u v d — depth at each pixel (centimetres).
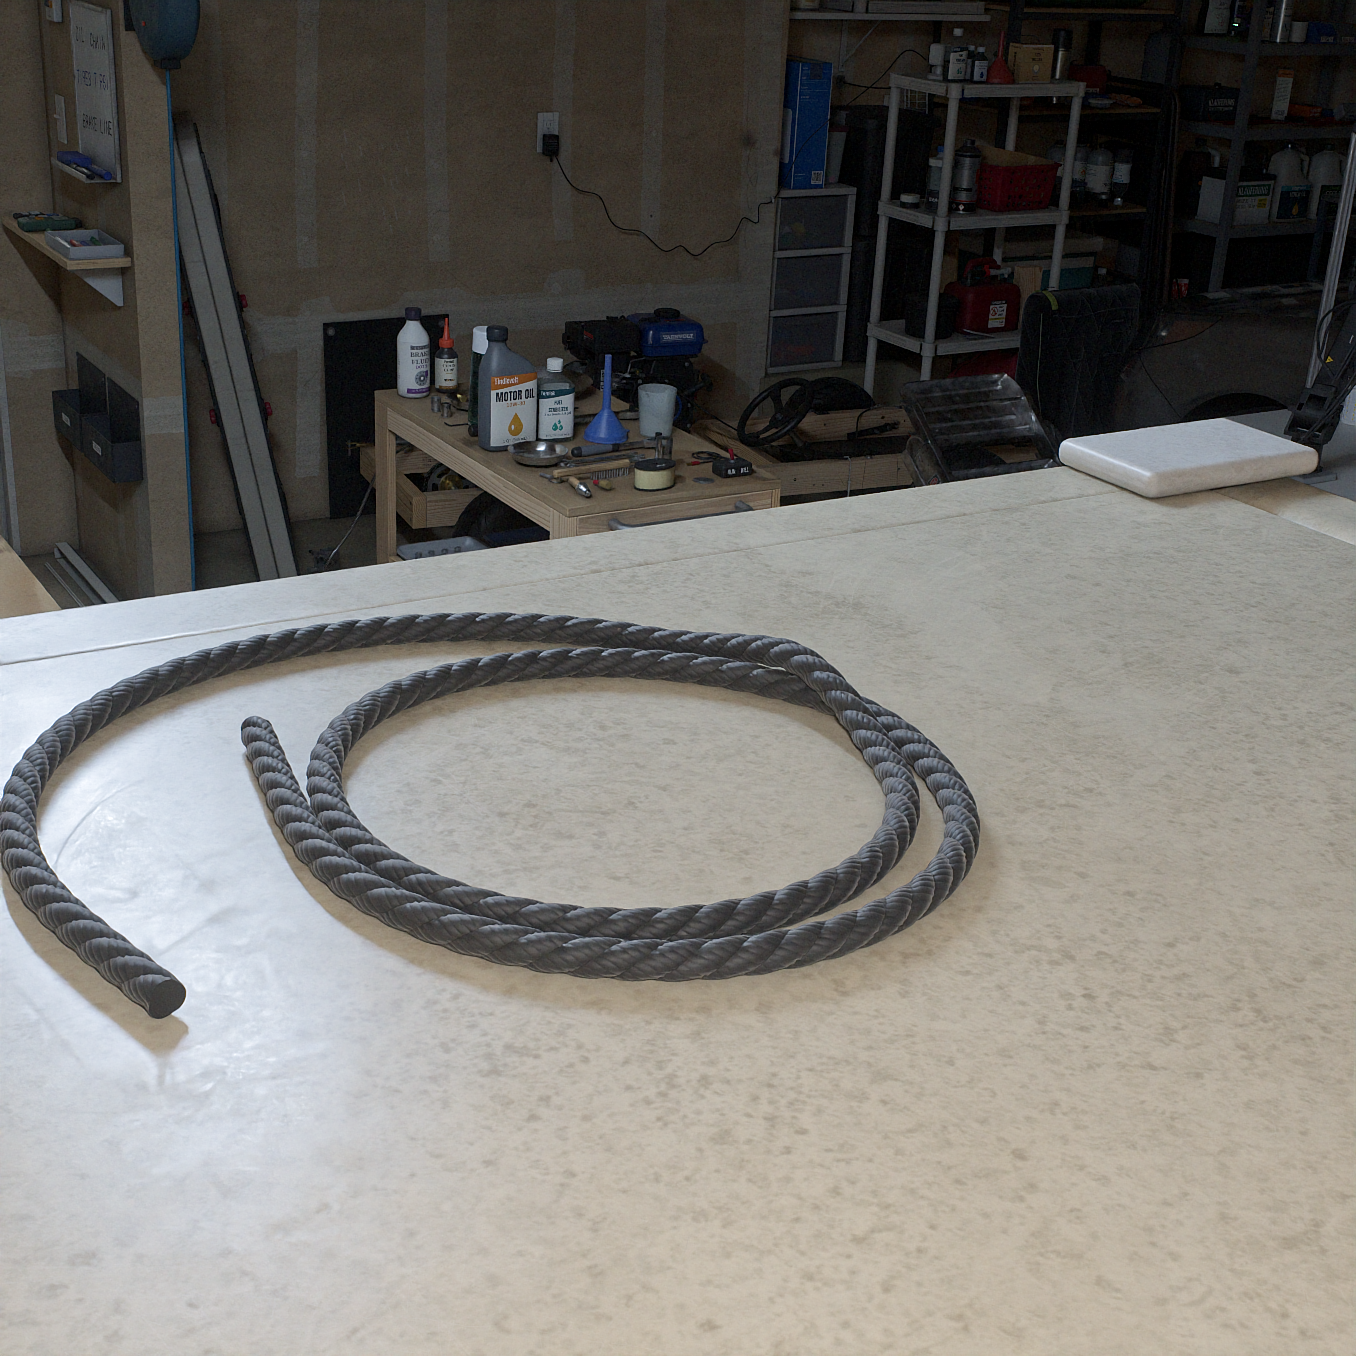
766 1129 37.5
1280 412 410.7
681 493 333.2
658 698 56.9
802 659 55.8
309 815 46.8
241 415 479.7
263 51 515.6
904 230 663.6
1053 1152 37.3
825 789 51.8
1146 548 72.5
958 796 49.7
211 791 49.8
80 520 531.8
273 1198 34.8
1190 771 54.1
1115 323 615.1
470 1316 32.3
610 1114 37.7
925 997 42.3
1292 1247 35.1
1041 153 729.1
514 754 52.8
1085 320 606.1
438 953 43.0
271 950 42.7
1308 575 70.5
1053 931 45.3
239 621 60.8
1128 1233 35.2
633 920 43.1
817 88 618.6
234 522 560.4
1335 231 396.6
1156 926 45.8
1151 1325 32.9
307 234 540.6
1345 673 61.6
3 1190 34.7
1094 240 707.6
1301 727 57.4
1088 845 49.5
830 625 63.2
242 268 534.2
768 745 54.2
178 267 434.2
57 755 49.8
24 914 43.6
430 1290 32.8
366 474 543.9
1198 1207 36.0
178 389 462.6
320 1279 32.9
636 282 603.1
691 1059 39.6
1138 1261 34.5
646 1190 35.6
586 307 596.8
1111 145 729.4
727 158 604.3
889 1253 34.3
